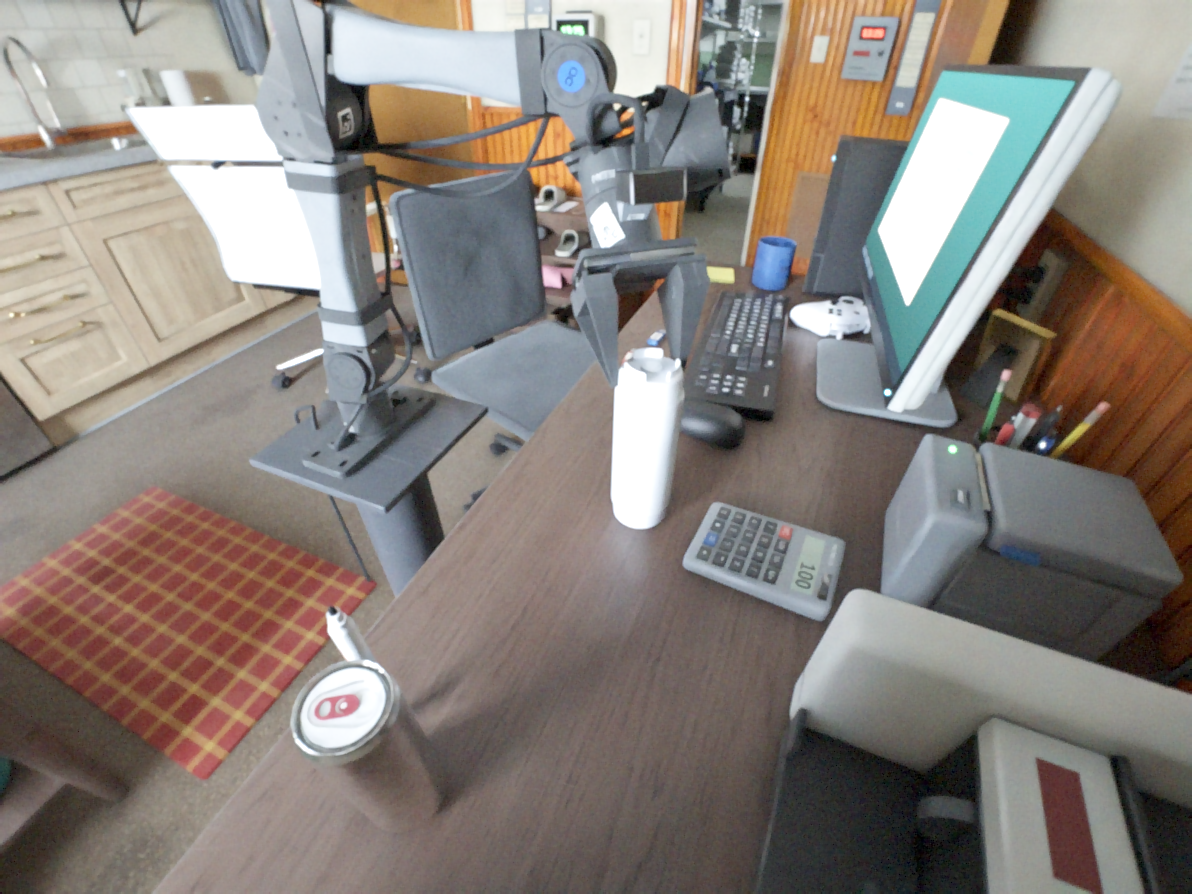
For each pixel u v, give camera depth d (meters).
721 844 0.335
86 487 1.655
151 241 1.885
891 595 0.479
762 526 0.546
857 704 0.329
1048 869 0.224
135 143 1.988
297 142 0.434
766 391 0.745
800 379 0.812
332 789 0.357
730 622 0.473
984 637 0.293
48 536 1.481
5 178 1.436
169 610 1.287
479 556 0.530
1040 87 0.407
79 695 1.109
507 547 0.540
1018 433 0.523
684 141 0.403
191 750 1.024
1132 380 0.580
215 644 1.218
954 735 0.307
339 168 0.457
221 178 1.509
